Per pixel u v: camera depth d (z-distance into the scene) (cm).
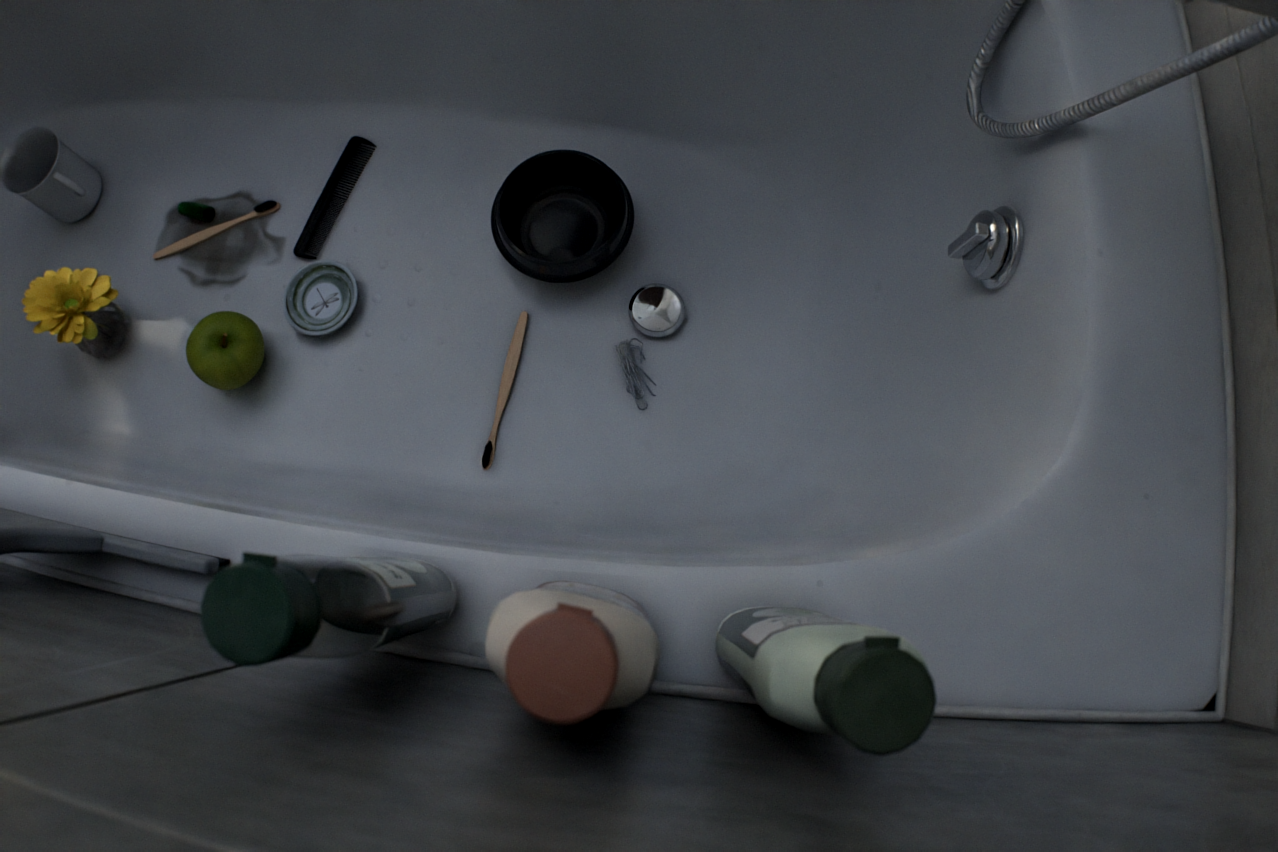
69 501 45.1
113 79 91.7
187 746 19.9
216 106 94.7
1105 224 49.7
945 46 65.2
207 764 18.9
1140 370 47.6
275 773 19.5
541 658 24.7
